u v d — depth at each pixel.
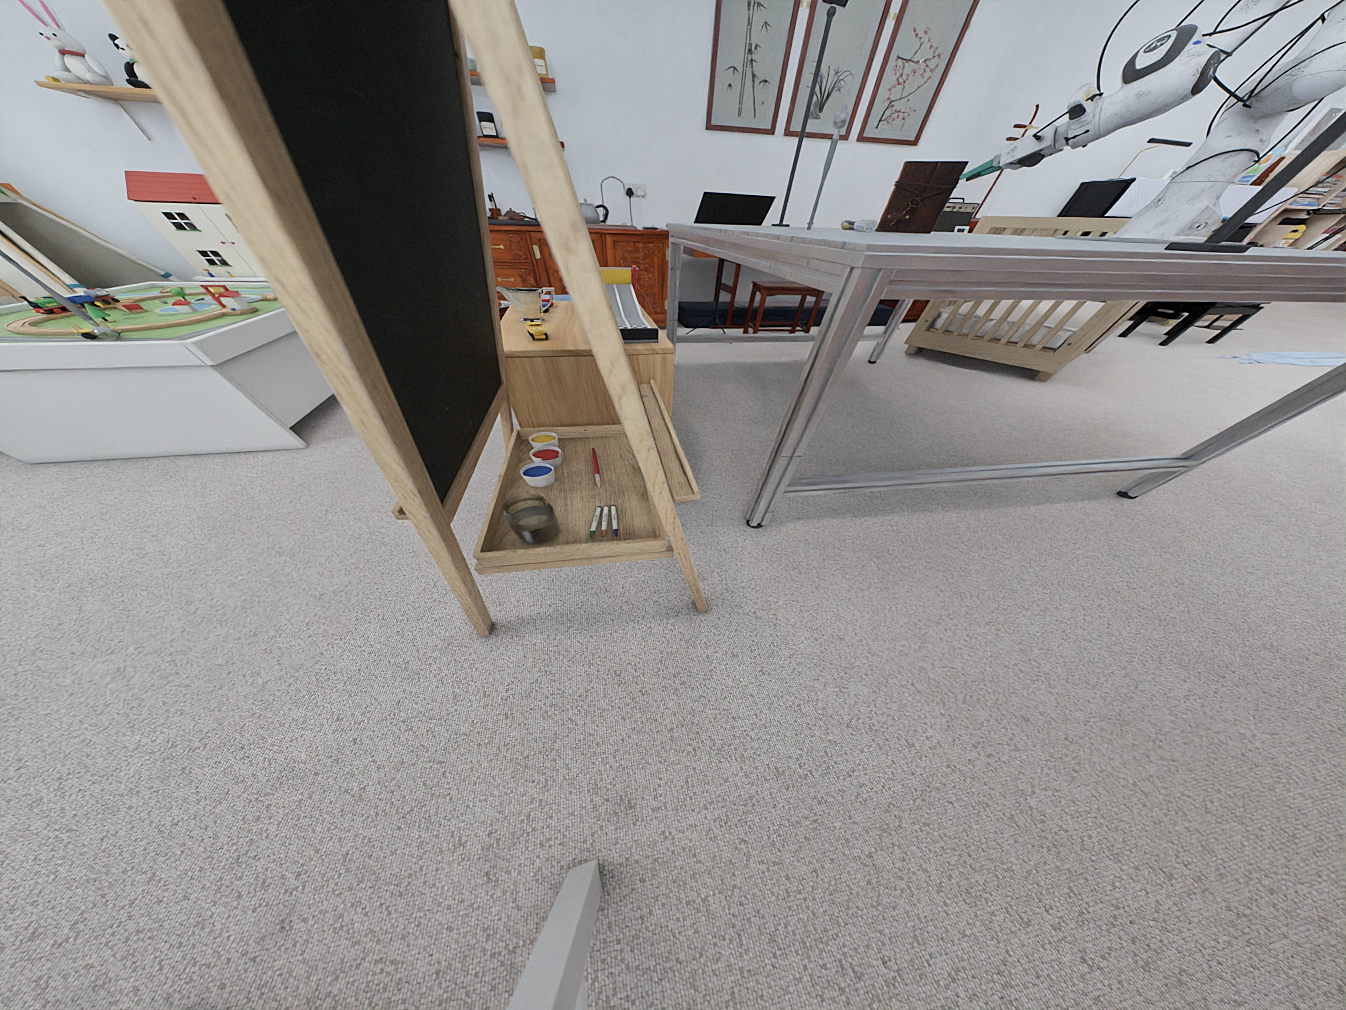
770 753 0.589
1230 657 0.747
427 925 0.437
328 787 0.539
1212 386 2.102
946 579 0.891
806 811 0.532
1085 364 2.380
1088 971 0.424
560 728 0.609
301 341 1.348
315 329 0.216
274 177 0.170
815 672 0.697
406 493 0.348
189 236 2.012
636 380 0.857
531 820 0.516
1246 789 0.569
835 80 2.122
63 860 0.472
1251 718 0.653
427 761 0.567
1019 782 0.568
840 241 0.480
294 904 0.448
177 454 1.222
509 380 0.804
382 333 0.284
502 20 0.136
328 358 0.232
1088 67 2.256
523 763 0.569
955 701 0.662
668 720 0.623
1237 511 1.147
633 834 0.507
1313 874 0.495
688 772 0.566
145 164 1.966
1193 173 0.879
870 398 1.807
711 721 0.624
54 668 0.663
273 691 0.642
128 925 0.431
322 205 0.212
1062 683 0.694
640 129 2.162
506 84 0.149
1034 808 0.543
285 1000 0.393
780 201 2.574
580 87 1.990
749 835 0.510
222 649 0.700
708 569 0.895
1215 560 0.970
